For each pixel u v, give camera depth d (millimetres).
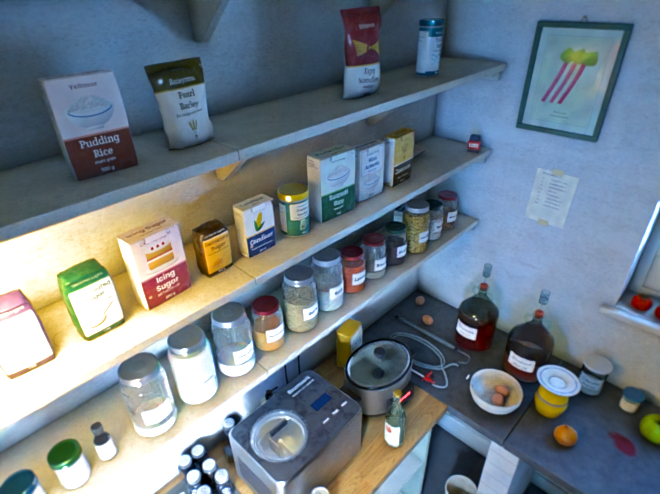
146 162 853
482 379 1779
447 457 2505
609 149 1474
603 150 1488
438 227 1766
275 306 1243
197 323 1348
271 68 1205
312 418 1442
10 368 804
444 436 2618
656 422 1560
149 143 952
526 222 1785
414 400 1759
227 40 1084
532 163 1674
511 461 1677
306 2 1209
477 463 2469
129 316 960
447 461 2485
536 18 1475
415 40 1605
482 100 1715
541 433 1615
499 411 1622
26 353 811
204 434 1560
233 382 1203
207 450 1604
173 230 951
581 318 1780
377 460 1549
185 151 899
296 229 1207
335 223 1282
